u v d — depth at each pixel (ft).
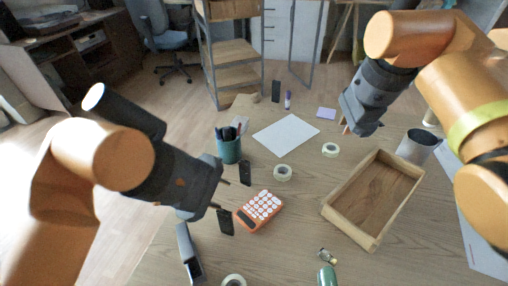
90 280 3.953
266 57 10.376
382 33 1.098
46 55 6.455
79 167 0.743
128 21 8.535
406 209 2.068
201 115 7.373
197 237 1.941
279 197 2.206
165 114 7.476
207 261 1.796
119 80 9.315
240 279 1.639
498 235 0.668
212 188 1.342
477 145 0.814
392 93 1.328
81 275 4.016
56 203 0.878
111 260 4.181
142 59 9.520
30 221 0.739
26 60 5.967
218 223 2.029
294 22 8.979
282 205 2.099
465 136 0.848
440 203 2.102
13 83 6.827
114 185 0.752
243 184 2.326
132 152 0.786
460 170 0.751
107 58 8.197
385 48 1.088
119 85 9.007
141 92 8.556
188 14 11.718
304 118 3.094
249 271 1.734
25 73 6.313
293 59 10.108
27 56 5.861
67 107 7.050
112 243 4.410
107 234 4.546
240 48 7.252
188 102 7.952
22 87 6.758
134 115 0.926
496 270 1.694
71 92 7.733
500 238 0.664
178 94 8.363
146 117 0.974
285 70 9.498
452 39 1.099
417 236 1.887
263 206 2.076
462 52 0.940
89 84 7.753
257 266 1.759
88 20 7.261
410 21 1.049
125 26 8.441
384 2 7.852
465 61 0.917
